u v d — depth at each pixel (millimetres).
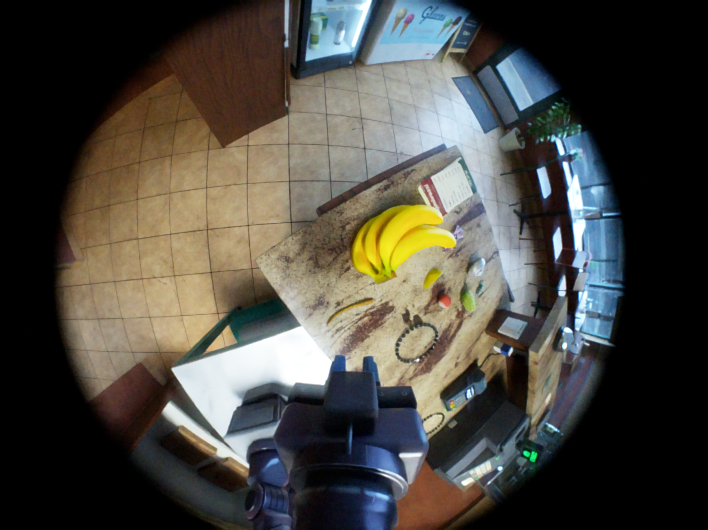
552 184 1573
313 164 1206
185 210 1014
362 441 78
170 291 1029
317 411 100
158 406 626
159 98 829
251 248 1158
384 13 685
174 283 1034
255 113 920
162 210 966
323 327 372
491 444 388
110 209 836
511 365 567
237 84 645
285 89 858
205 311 1107
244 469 766
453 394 467
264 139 1100
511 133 1498
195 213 1036
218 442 749
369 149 1296
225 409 489
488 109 1634
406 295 415
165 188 955
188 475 647
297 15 575
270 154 1124
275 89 818
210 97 620
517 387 576
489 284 500
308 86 1122
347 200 362
